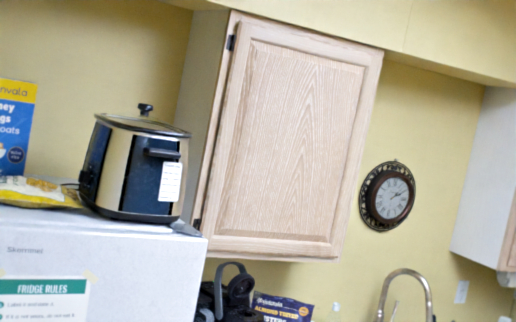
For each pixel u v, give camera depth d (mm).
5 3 1981
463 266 3157
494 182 2904
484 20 2481
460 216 3049
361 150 2347
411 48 2336
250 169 2118
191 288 1664
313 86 2178
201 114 2109
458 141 2993
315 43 2150
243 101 2069
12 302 1452
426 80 2836
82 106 2147
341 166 2298
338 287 2805
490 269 3255
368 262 2862
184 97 2248
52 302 1496
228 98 2034
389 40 2283
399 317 3012
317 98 2194
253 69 2060
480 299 3259
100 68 2153
